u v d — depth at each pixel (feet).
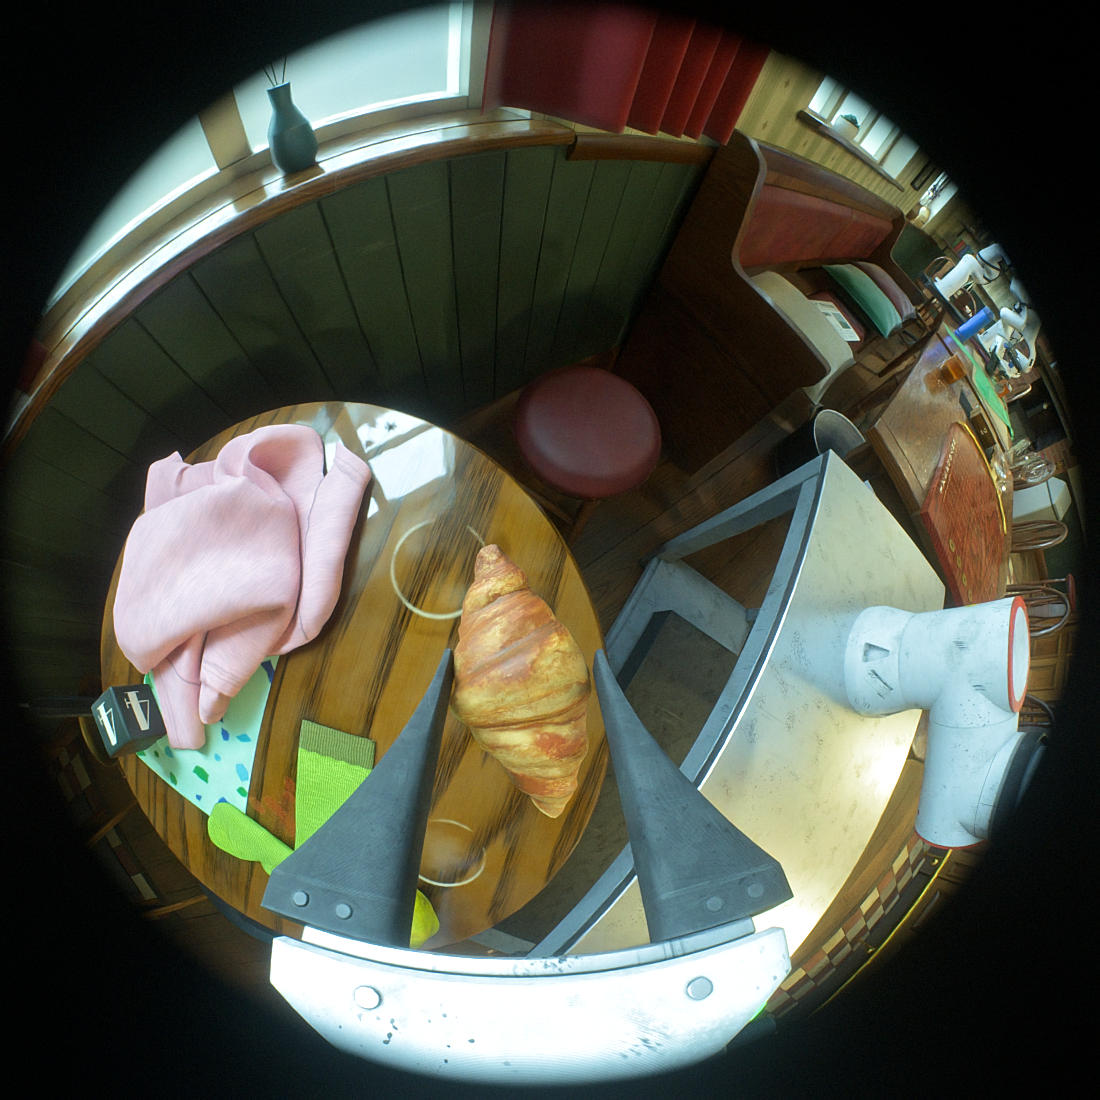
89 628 1.586
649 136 1.291
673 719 2.531
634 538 3.728
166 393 1.143
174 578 0.752
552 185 1.475
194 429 1.448
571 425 2.239
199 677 0.746
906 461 1.472
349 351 1.838
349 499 0.971
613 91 0.587
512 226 1.653
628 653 2.947
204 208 0.676
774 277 2.578
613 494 2.265
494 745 0.462
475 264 1.797
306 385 1.832
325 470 1.048
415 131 0.877
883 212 2.561
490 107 0.718
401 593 0.992
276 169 0.757
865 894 2.773
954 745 0.563
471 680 0.467
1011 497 1.886
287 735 0.840
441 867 0.801
